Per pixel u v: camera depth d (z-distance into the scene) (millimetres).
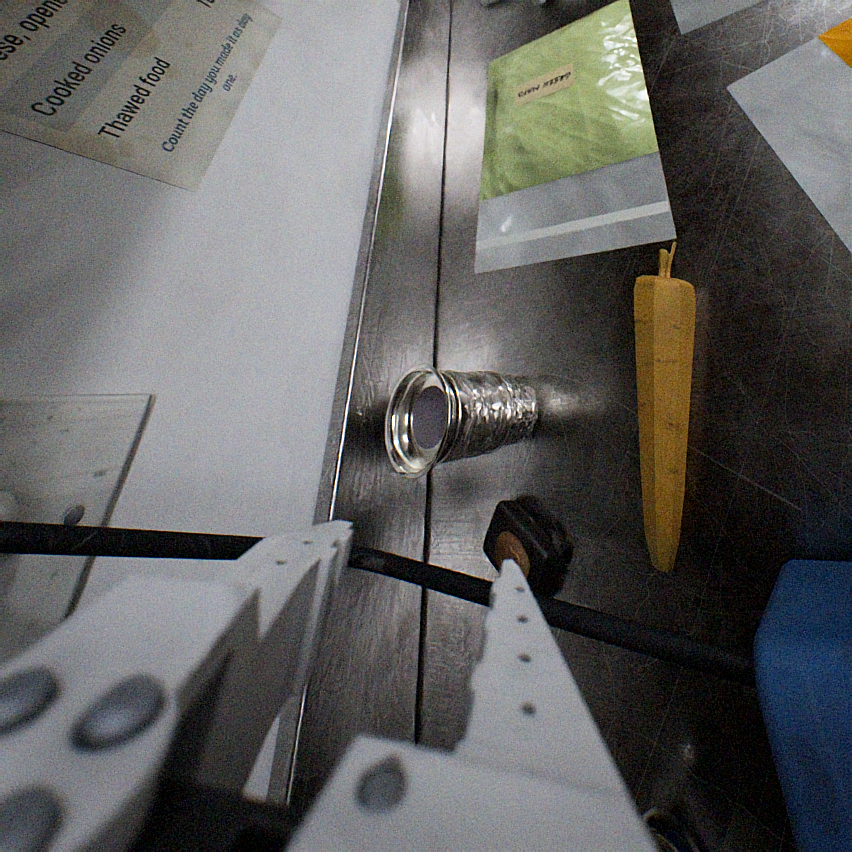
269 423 220
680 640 137
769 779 142
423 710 207
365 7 429
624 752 163
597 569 194
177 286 210
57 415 160
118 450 170
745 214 230
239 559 77
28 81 194
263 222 258
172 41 255
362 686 193
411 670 212
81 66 213
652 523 179
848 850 85
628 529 195
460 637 212
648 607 179
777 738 96
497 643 64
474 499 240
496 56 438
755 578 165
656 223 256
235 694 52
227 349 217
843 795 88
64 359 170
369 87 386
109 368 180
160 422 186
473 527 233
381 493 234
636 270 249
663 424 187
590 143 300
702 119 271
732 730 151
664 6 337
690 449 196
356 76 378
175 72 249
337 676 187
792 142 234
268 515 204
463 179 376
